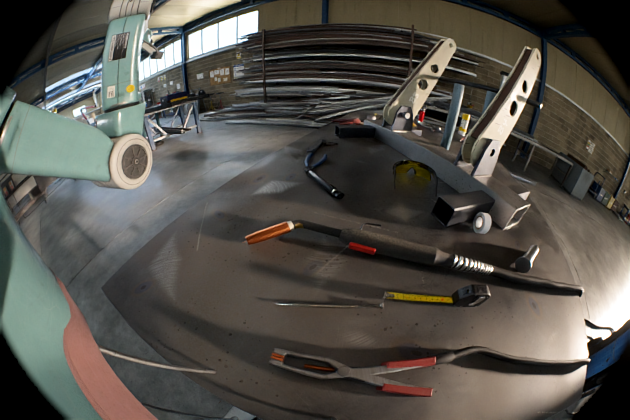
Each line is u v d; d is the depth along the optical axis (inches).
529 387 3.90
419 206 19.70
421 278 12.75
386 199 20.53
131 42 4.46
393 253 13.57
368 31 128.87
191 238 15.35
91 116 393.48
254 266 13.52
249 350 8.75
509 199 16.17
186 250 14.26
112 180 7.52
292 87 199.96
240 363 8.04
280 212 18.45
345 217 18.05
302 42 155.26
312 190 21.56
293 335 9.70
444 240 15.73
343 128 36.02
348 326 10.19
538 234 15.90
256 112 189.17
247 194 20.80
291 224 15.61
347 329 10.04
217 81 248.08
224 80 244.00
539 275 11.38
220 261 13.68
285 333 9.77
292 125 157.39
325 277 13.00
